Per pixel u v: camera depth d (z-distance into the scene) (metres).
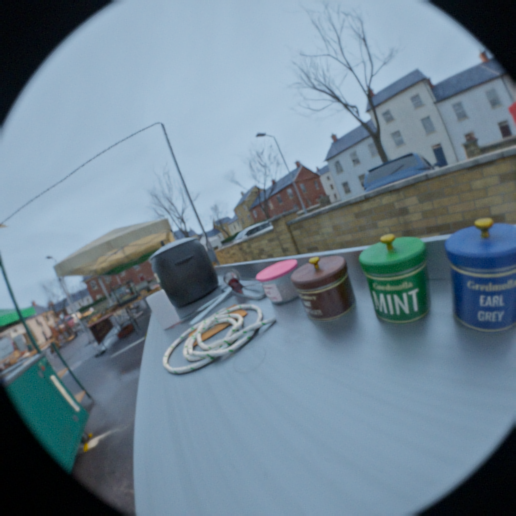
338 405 0.156
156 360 0.397
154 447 0.151
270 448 0.133
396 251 0.217
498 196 0.768
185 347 0.397
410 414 0.110
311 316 0.330
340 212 1.950
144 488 0.093
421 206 1.281
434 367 0.137
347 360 0.211
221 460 0.129
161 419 0.201
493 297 0.113
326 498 0.073
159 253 0.789
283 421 0.161
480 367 0.103
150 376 0.329
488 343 0.115
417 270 0.193
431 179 1.131
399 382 0.146
